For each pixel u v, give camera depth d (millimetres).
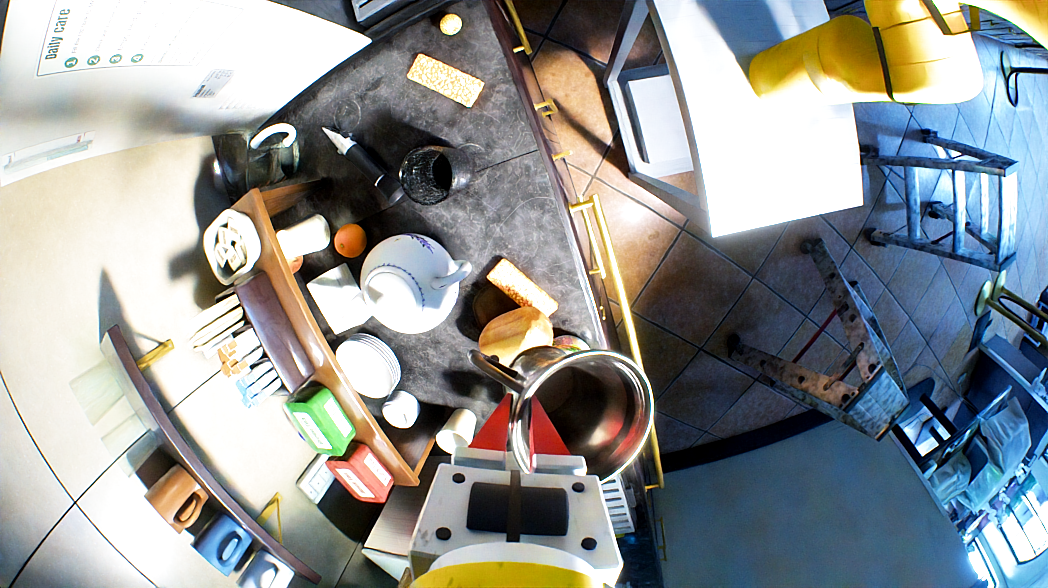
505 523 111
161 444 299
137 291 359
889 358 907
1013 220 371
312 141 525
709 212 449
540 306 562
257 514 464
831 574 741
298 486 589
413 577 96
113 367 255
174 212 459
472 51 441
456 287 523
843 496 1046
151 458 298
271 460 559
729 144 408
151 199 401
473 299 593
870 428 795
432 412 715
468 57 445
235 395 532
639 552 859
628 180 1365
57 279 185
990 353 990
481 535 108
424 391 694
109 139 190
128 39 107
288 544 494
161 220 426
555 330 591
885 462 1025
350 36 376
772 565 962
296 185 488
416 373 678
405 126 497
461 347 634
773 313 1466
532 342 475
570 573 77
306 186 511
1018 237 769
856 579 633
